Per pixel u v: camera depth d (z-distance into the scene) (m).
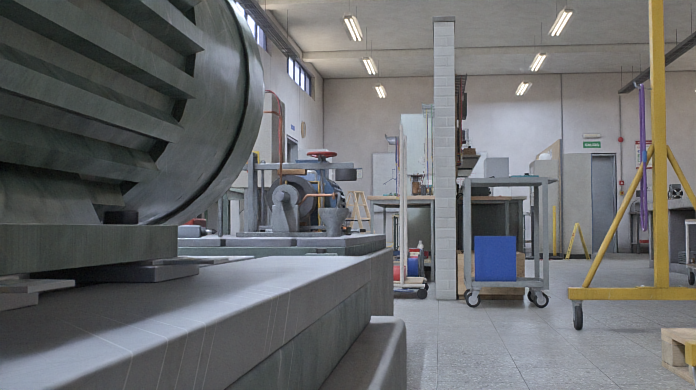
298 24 12.686
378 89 15.651
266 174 3.333
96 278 0.375
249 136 0.647
